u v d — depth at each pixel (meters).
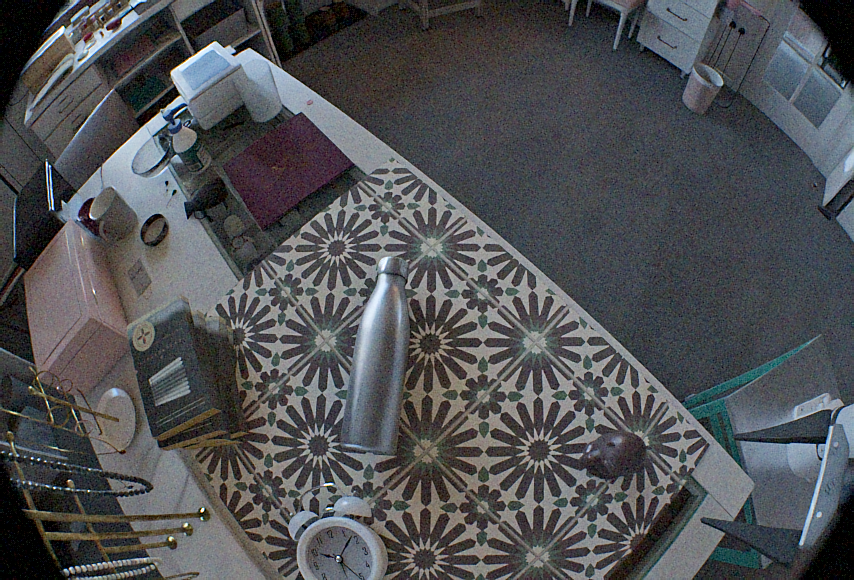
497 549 0.471
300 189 0.698
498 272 0.628
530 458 0.519
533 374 0.564
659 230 1.699
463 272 0.630
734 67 2.024
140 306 0.633
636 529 0.464
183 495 0.486
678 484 0.483
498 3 2.504
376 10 2.425
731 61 2.011
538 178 1.823
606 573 0.442
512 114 1.994
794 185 1.814
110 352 0.556
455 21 2.394
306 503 0.503
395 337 0.527
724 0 1.552
